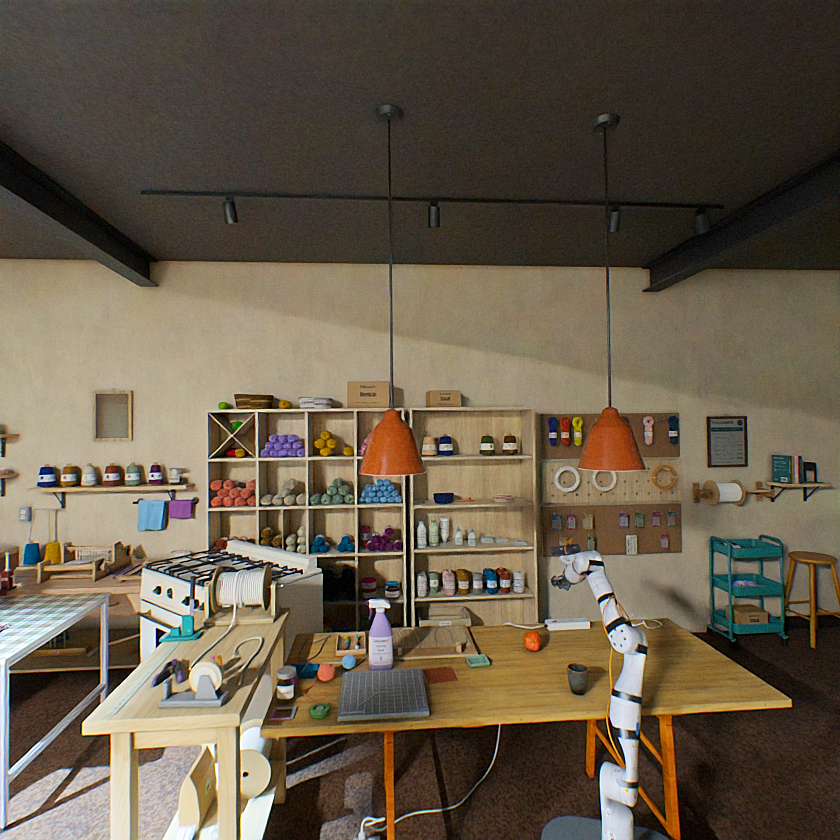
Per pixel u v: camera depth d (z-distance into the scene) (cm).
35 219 260.4
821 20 162.3
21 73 182.2
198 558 308.8
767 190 280.7
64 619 260.8
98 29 162.6
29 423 376.9
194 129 217.5
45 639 245.6
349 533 392.9
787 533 422.6
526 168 253.7
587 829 176.6
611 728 284.8
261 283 392.2
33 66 178.8
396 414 203.7
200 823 192.0
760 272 425.0
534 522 374.9
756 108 207.4
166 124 213.7
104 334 382.3
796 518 423.5
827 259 401.2
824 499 425.8
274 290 392.9
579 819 181.2
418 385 400.4
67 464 368.9
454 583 374.8
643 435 411.7
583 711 171.7
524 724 289.6
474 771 250.7
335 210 300.3
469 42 169.9
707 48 173.8
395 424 200.2
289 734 163.9
